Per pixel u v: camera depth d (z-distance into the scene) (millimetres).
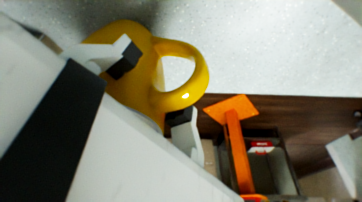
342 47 185
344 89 242
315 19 160
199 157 104
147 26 168
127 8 154
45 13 159
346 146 2417
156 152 67
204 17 160
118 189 50
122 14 158
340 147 2505
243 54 194
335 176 3127
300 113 1969
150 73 120
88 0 149
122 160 55
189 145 110
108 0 148
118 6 153
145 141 65
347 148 2403
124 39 89
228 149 2009
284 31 170
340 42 180
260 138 2105
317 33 172
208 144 2298
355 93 249
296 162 3535
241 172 1505
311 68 210
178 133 117
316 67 209
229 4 150
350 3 71
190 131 111
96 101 53
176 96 98
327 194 3279
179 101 101
